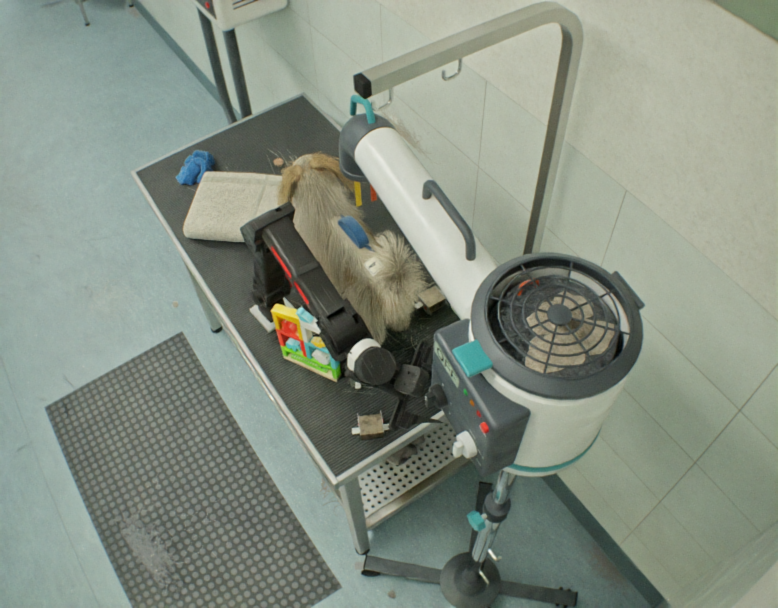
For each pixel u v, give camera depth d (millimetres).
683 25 913
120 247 2849
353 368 1150
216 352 2520
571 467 1964
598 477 1844
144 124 3334
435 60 903
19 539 2103
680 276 1190
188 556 2067
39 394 2436
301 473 2230
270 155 1958
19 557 2065
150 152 3202
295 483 2210
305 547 2078
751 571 919
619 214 1257
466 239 975
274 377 1526
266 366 1544
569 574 1993
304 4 1971
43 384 2461
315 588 2000
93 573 2038
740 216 1000
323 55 2042
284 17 2148
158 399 2405
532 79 1278
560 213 1420
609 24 1037
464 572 1864
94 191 3064
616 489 1785
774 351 1063
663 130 1056
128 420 2358
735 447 1265
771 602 603
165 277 2740
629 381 1494
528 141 1391
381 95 1851
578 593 1956
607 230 1312
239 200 1774
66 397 2423
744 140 923
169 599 1985
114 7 4092
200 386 2431
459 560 1929
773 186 916
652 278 1262
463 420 880
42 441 2321
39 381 2470
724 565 1331
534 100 1306
